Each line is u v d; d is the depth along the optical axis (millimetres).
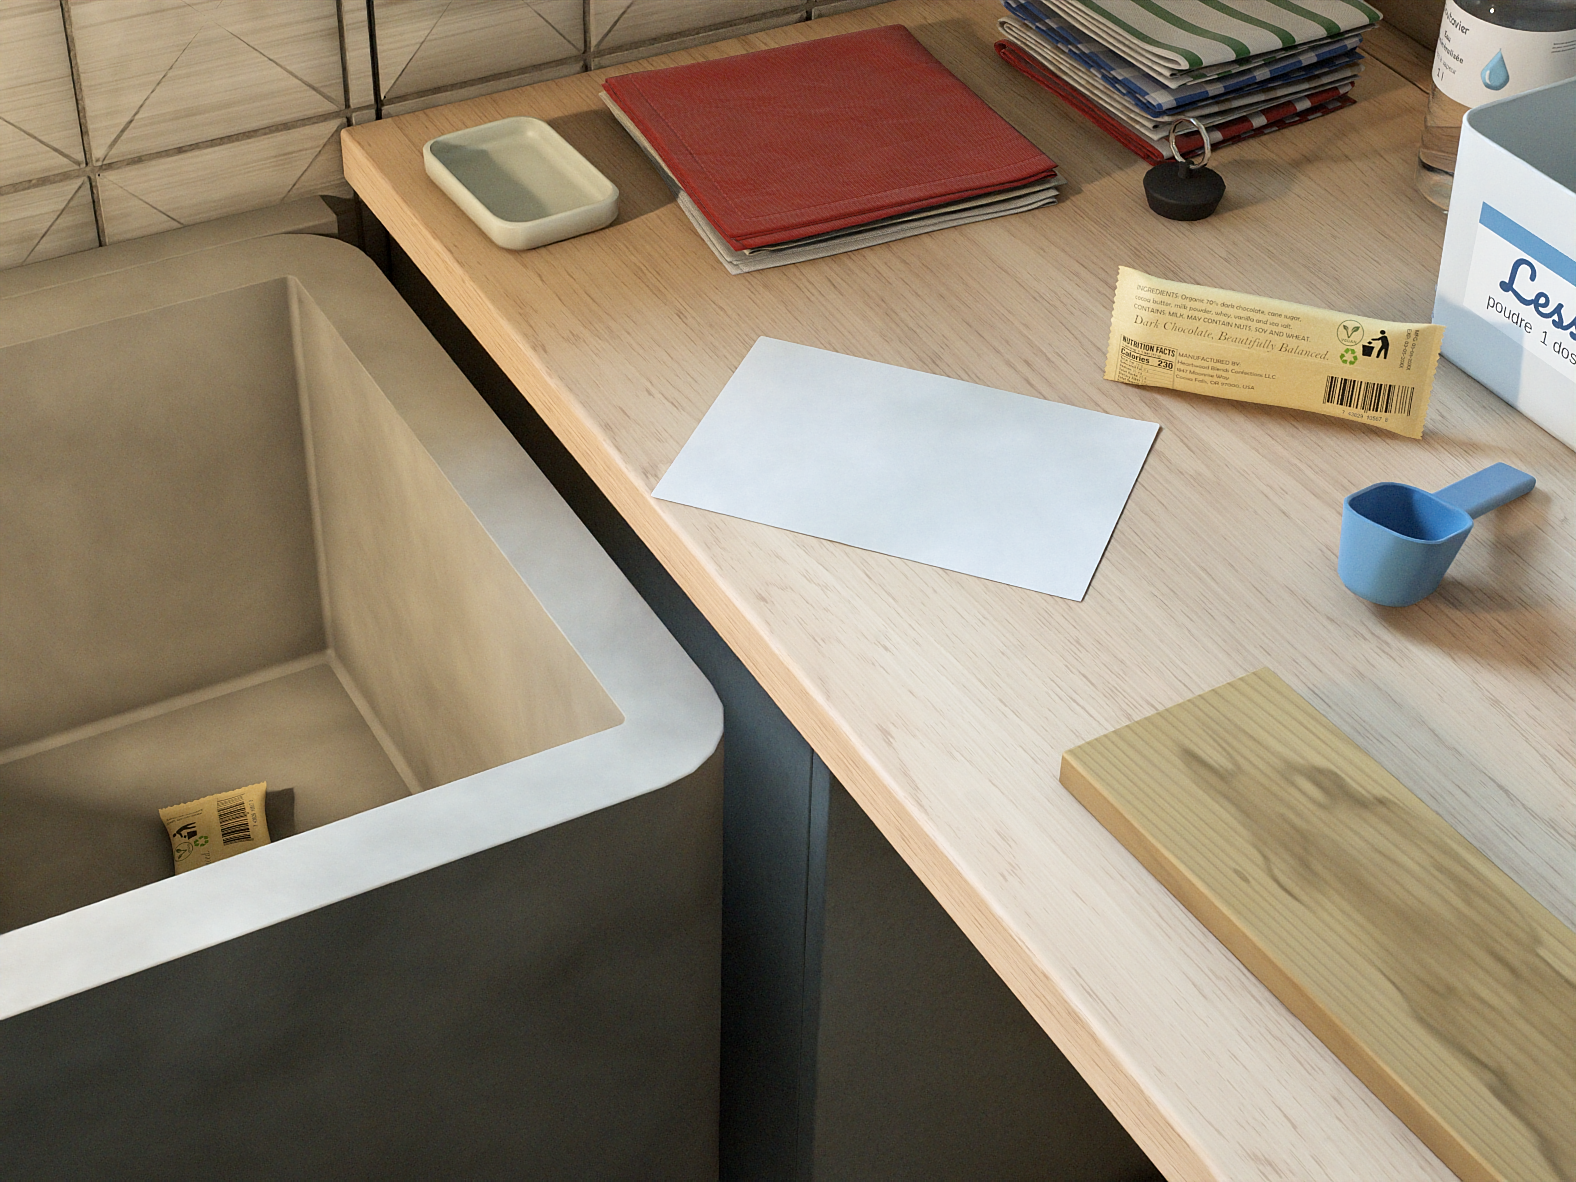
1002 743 1127
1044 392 1333
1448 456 1299
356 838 1129
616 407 1313
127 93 1449
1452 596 1213
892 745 1124
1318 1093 981
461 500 1319
